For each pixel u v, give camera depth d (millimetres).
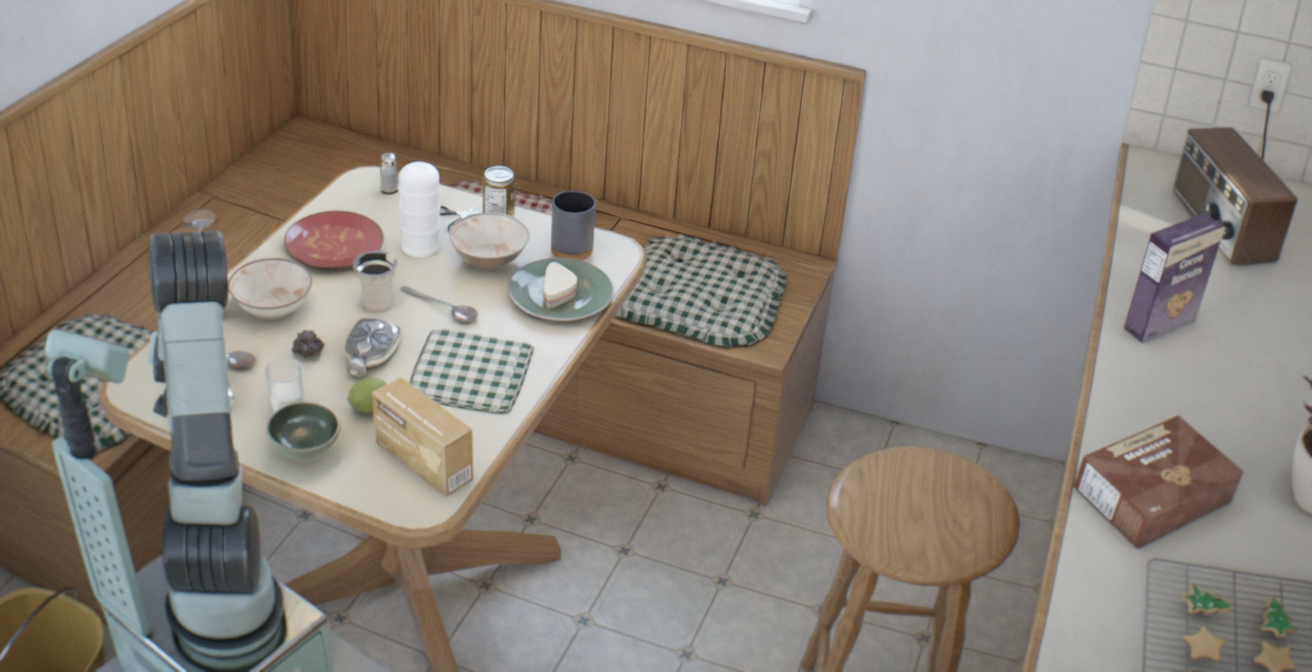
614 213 3342
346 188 2806
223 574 1565
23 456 2358
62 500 2361
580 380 3066
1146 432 1921
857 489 2270
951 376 3254
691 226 3315
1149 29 2765
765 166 3193
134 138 2977
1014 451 3269
